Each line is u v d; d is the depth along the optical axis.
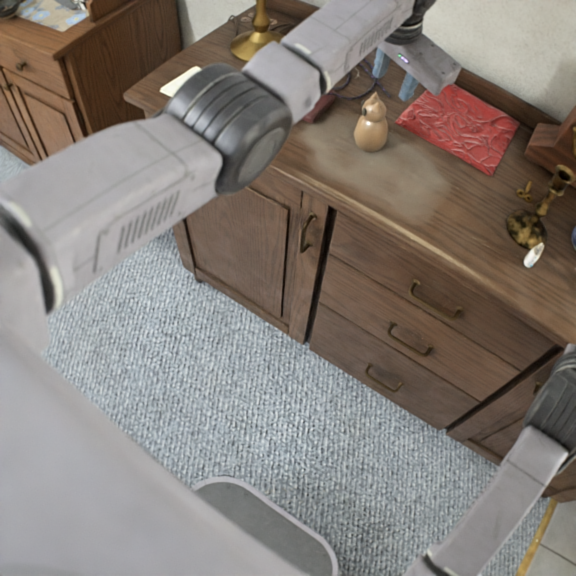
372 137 0.841
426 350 1.051
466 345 0.940
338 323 1.209
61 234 0.269
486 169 0.871
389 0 0.449
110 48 1.197
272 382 1.550
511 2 0.788
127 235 0.336
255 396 1.526
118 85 1.318
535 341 0.793
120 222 0.313
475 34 0.898
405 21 0.538
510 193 0.852
